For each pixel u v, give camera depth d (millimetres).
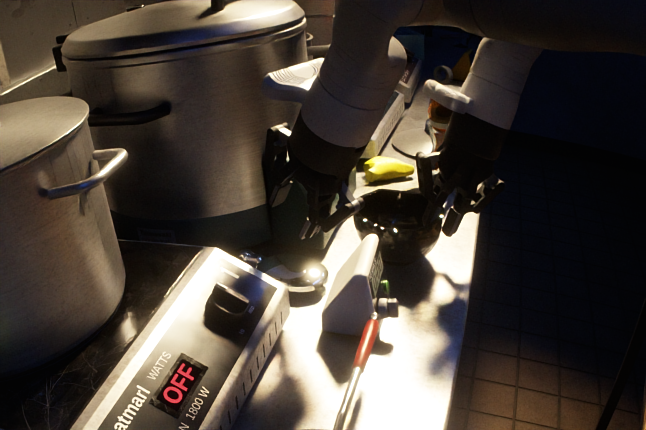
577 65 2629
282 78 517
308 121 518
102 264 555
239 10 633
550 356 1868
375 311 650
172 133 686
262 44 631
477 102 597
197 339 591
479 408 1752
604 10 226
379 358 655
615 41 234
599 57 2518
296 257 768
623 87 2564
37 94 908
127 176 753
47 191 461
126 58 620
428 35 1755
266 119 701
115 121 640
